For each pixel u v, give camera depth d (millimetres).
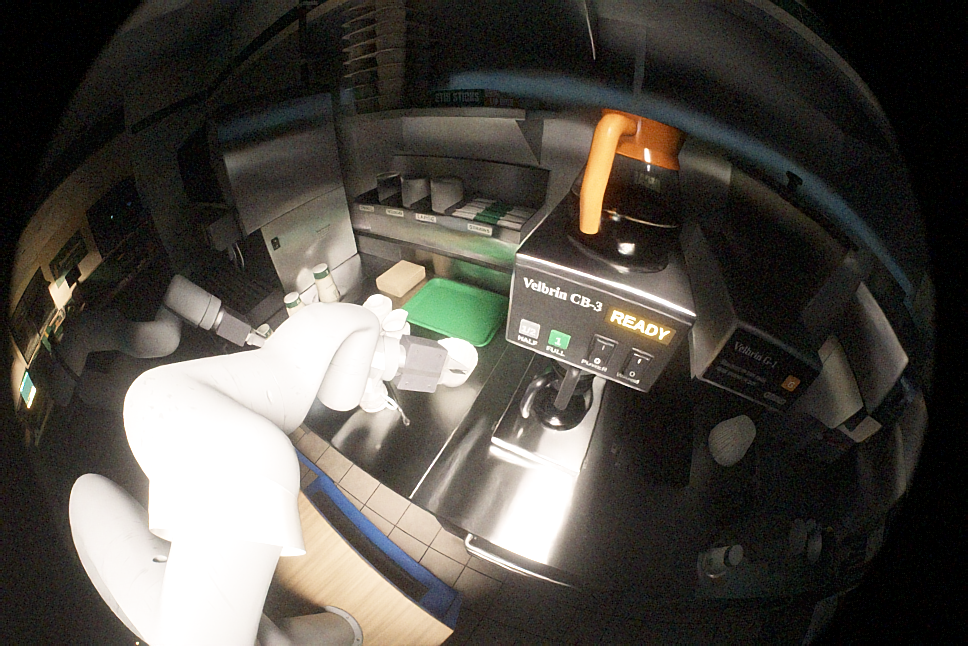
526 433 664
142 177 992
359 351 344
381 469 633
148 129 813
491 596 985
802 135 261
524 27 494
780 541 262
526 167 776
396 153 966
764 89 267
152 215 1243
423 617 371
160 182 1193
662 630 676
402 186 845
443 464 651
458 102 575
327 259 1208
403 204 900
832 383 303
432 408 764
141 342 288
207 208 824
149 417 79
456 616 481
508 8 461
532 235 366
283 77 878
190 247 1642
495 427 722
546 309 355
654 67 424
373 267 1268
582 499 576
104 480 51
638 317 294
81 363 152
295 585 376
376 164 1039
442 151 885
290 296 940
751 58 211
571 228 380
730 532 426
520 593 990
